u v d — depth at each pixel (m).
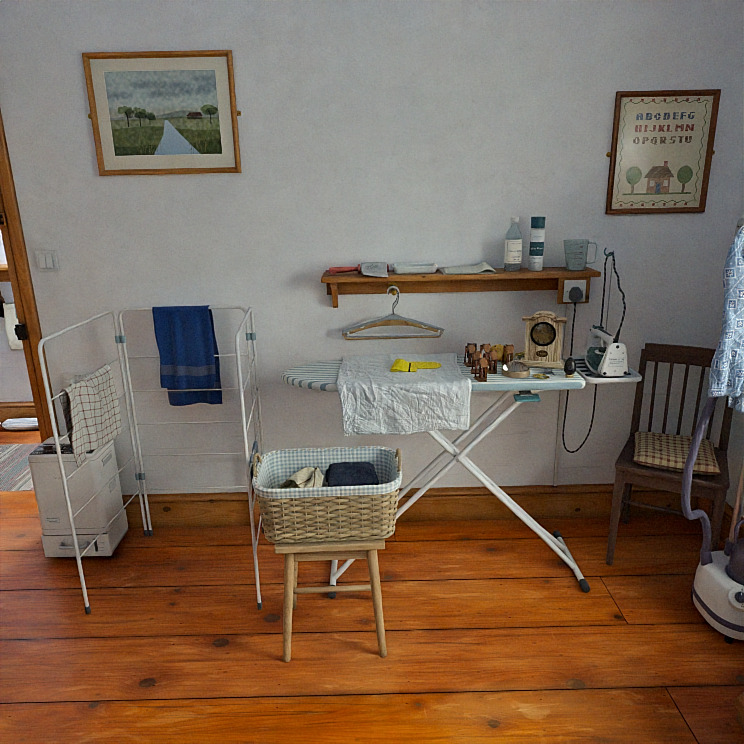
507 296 2.601
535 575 2.479
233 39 2.304
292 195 2.471
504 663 2.032
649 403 2.750
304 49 2.317
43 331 2.623
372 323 2.480
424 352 2.669
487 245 2.538
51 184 2.448
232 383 2.701
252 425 2.760
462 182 2.464
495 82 2.357
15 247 2.497
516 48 2.324
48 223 2.492
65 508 2.559
